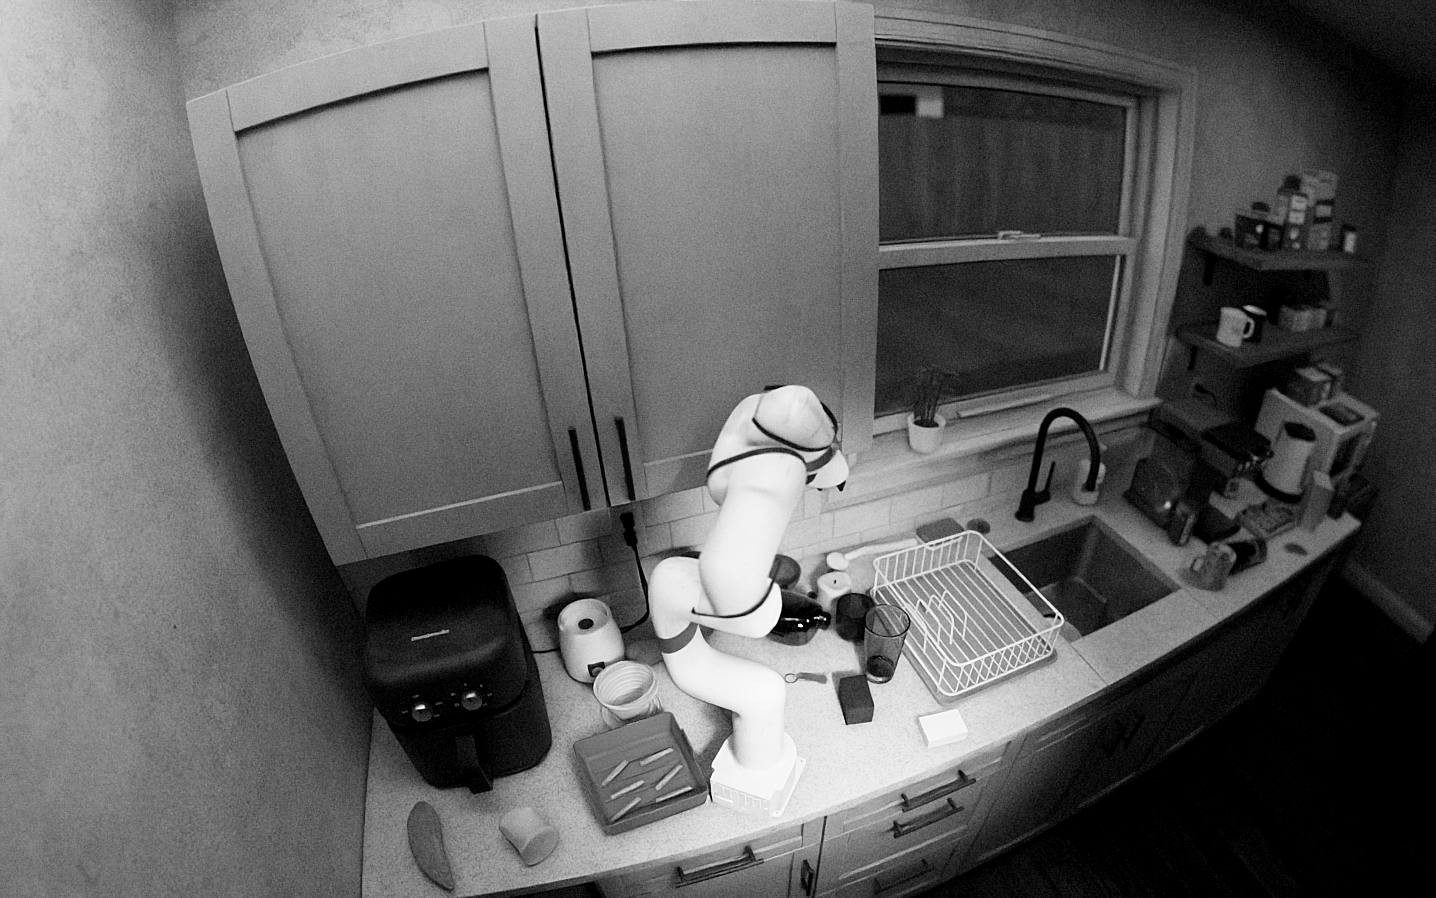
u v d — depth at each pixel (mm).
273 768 760
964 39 1014
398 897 868
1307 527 1376
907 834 1245
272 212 631
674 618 831
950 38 1008
